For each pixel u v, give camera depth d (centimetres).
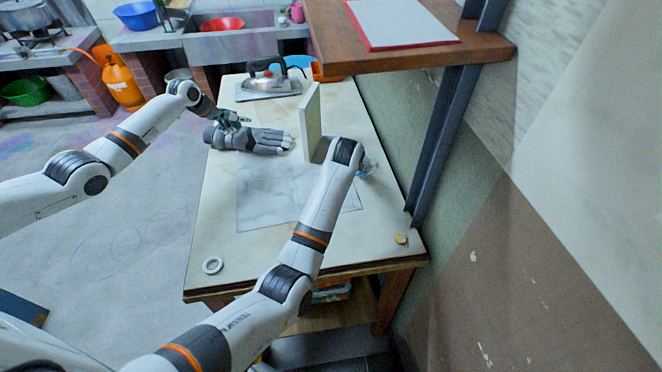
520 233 41.6
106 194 193.7
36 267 159.0
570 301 34.8
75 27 246.5
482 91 45.9
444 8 47.3
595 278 31.4
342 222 79.4
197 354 32.8
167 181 200.6
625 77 26.1
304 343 131.4
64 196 55.4
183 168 208.9
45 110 244.8
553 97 33.6
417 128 72.2
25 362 26.6
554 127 34.0
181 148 223.8
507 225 44.2
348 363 125.8
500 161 43.9
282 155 98.0
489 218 48.3
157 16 227.6
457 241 59.8
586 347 33.5
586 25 28.9
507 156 42.2
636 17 24.8
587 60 29.2
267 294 49.1
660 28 23.3
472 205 52.7
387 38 39.0
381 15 44.8
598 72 28.4
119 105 266.0
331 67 35.7
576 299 34.0
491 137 45.2
